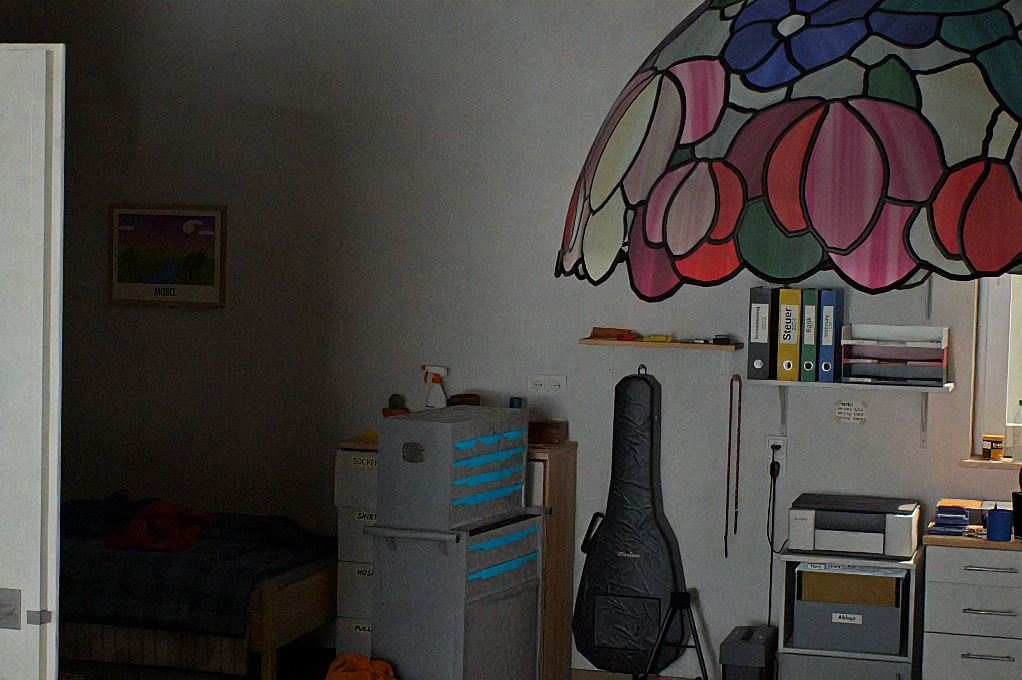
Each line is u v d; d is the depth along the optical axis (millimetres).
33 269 3519
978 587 6715
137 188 8153
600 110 7641
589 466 7722
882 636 7039
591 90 7646
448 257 7826
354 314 7938
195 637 7110
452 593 6549
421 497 6589
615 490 7532
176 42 8077
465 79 7773
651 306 7628
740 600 7595
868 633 7051
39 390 3527
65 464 8299
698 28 1346
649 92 1340
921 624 7365
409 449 6599
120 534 7420
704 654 7642
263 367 8050
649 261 1278
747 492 7568
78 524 7655
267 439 8061
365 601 7499
